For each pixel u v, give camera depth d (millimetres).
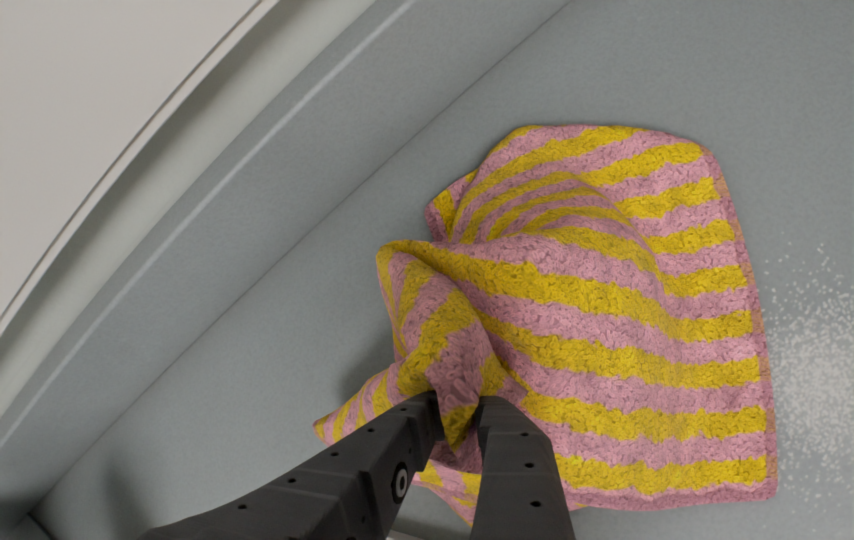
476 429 111
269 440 270
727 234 193
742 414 176
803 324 177
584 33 247
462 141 263
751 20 211
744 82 207
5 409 278
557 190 200
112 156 170
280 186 248
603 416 153
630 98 229
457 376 103
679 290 195
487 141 256
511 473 77
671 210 204
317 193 267
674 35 226
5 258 172
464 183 243
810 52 196
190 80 169
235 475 274
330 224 287
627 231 173
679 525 179
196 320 294
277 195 251
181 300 271
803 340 175
